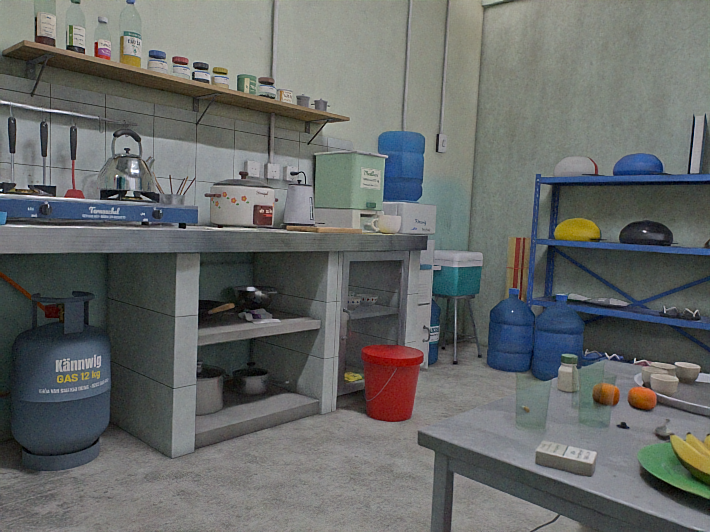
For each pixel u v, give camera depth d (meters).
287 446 2.188
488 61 4.140
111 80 2.290
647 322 3.463
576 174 3.469
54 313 1.998
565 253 3.791
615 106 3.557
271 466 2.007
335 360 2.587
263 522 1.640
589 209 3.678
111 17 2.269
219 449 2.131
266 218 2.378
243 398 2.543
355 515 1.702
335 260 2.531
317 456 2.109
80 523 1.595
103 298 2.342
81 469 1.921
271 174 2.839
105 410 1.994
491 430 1.116
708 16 3.216
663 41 3.370
